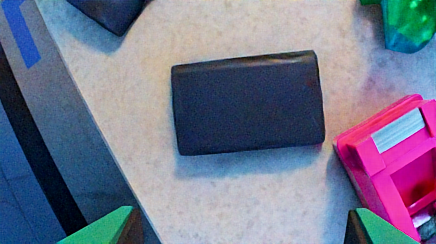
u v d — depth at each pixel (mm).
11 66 967
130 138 261
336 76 238
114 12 244
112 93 263
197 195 255
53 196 869
